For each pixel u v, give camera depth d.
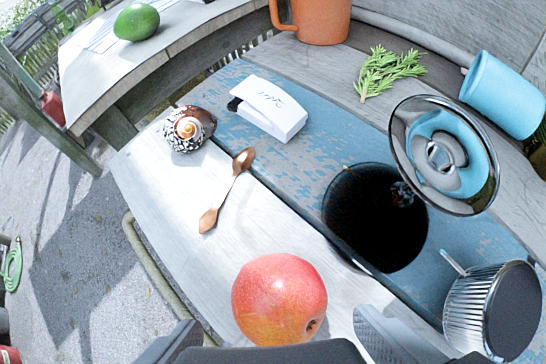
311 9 0.298
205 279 0.210
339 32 0.334
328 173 0.243
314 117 0.282
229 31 0.403
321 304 0.136
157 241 0.236
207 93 0.338
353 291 0.185
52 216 1.243
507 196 0.189
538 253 0.146
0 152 2.084
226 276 0.209
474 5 0.217
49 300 0.940
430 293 0.168
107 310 0.899
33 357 0.740
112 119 0.335
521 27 0.169
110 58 0.317
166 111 0.336
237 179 0.257
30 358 0.733
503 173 0.203
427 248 0.189
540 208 0.168
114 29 0.285
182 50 0.335
